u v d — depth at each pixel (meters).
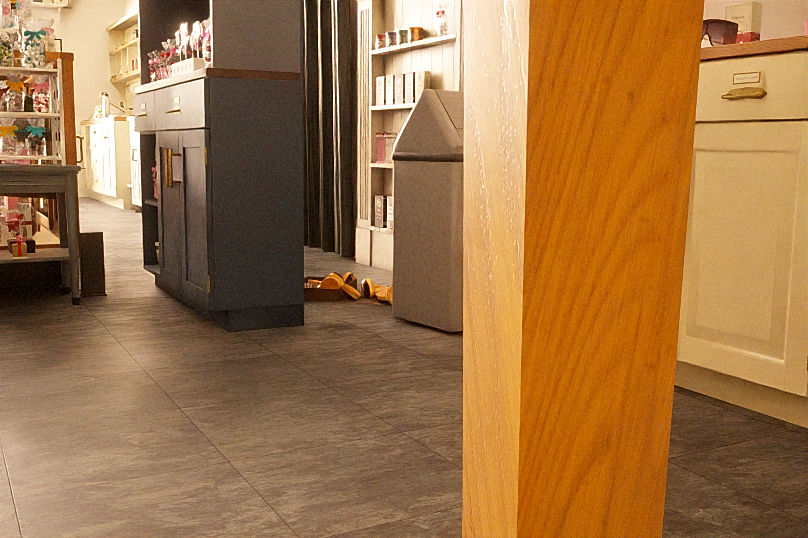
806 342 1.902
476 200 0.178
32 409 2.070
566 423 0.183
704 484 1.650
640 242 0.180
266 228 2.964
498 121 0.167
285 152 2.963
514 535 0.185
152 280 4.069
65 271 3.662
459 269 2.912
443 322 2.957
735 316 2.071
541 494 0.184
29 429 1.925
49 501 1.538
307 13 5.065
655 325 0.189
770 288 1.979
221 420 2.005
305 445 1.843
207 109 2.816
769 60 1.944
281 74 2.920
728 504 1.557
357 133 4.883
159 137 3.392
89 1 10.189
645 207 0.179
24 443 1.834
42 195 3.677
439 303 2.967
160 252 3.492
